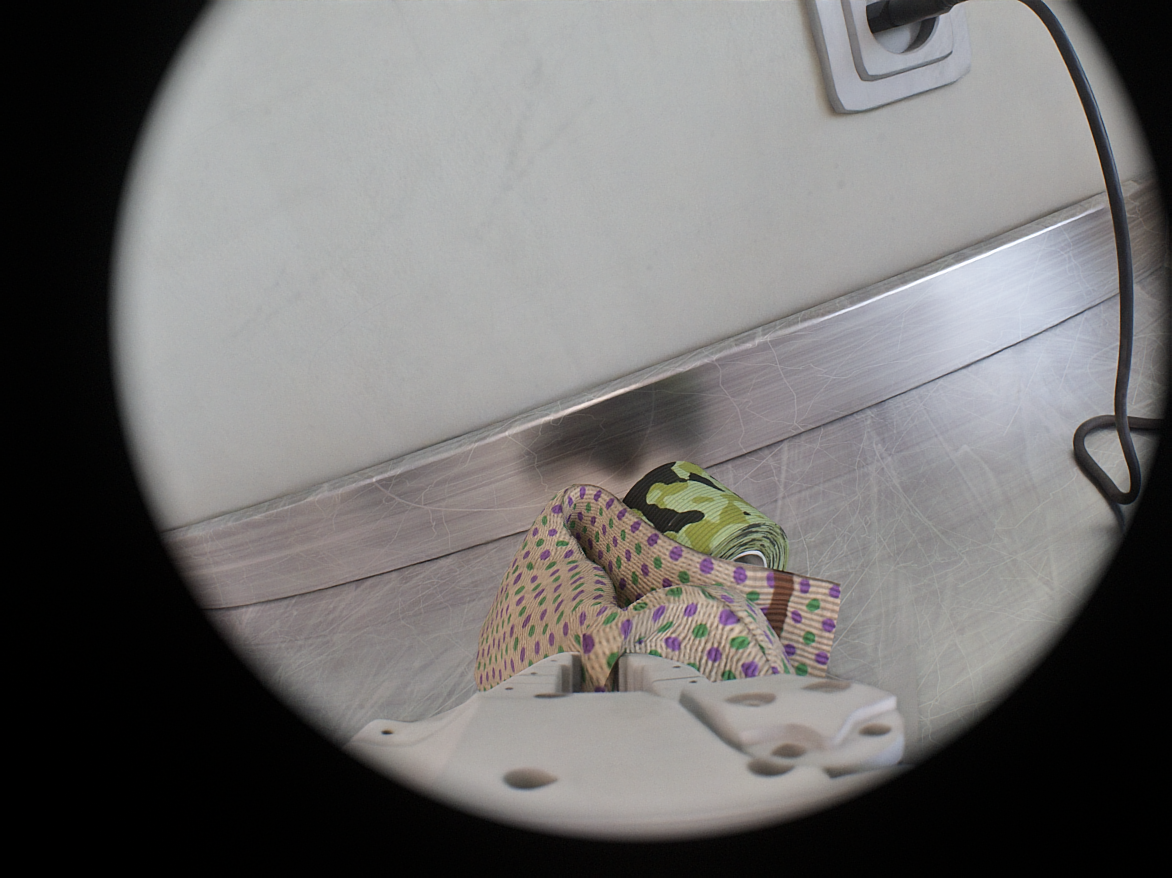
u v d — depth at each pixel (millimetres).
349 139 200
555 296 240
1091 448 183
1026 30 214
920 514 193
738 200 232
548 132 210
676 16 198
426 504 251
